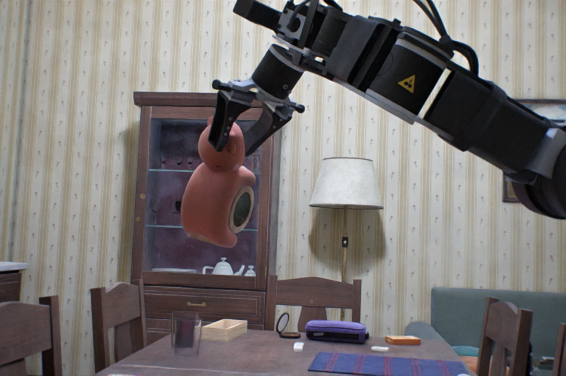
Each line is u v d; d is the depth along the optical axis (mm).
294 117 3949
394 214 3834
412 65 622
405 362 1711
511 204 3770
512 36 3856
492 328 1845
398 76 627
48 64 4146
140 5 4117
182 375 1464
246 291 3475
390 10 3947
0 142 3898
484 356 1907
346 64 683
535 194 695
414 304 3776
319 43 744
